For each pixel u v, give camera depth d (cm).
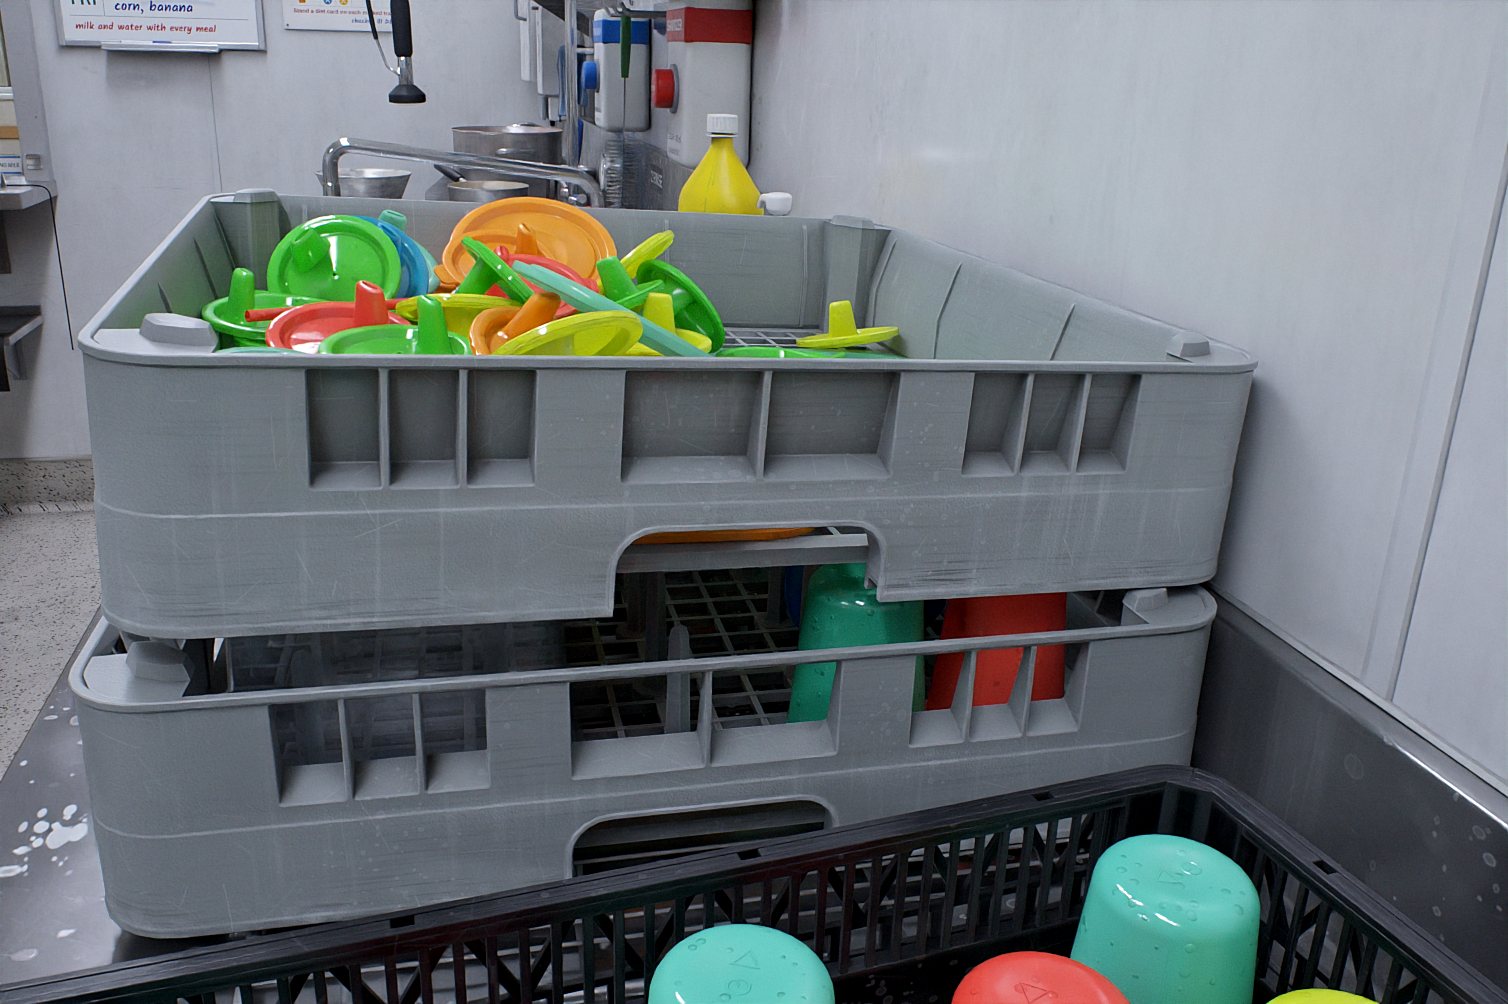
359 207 88.3
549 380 46.5
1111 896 41.5
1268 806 57.6
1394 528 51.6
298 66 330.4
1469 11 46.3
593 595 49.8
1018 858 59.2
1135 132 69.1
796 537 55.0
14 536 332.2
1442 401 48.5
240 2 320.9
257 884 49.8
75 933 51.8
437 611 48.1
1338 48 53.2
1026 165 82.0
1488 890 45.2
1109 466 55.9
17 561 316.5
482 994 49.4
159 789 47.6
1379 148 51.2
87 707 46.9
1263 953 44.6
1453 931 46.9
